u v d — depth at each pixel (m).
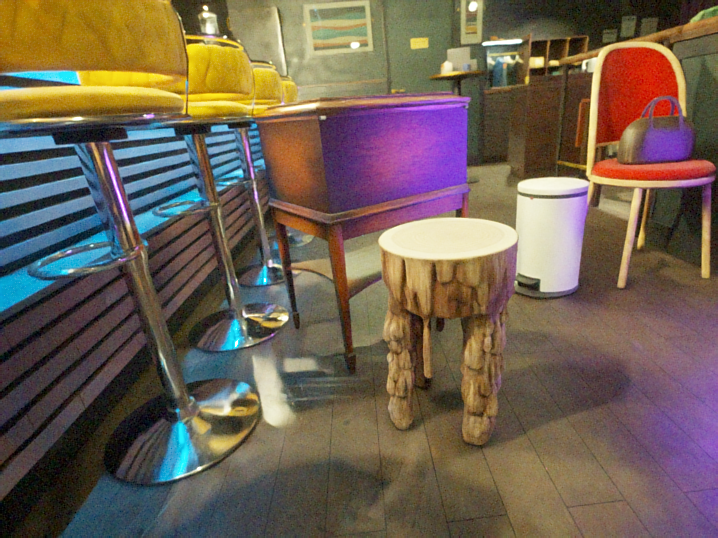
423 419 1.019
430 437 0.961
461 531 0.741
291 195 1.181
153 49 0.673
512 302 1.583
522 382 1.124
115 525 0.808
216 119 1.155
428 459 0.901
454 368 1.209
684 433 0.913
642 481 0.808
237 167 3.055
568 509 0.765
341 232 1.050
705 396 1.018
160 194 1.792
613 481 0.814
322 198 1.031
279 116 1.081
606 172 1.598
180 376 1.001
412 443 0.948
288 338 1.455
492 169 4.946
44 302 0.896
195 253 1.713
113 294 1.136
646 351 1.215
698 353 1.186
